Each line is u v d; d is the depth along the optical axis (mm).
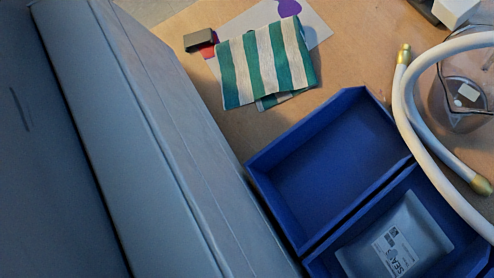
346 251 346
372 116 423
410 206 362
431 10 483
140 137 228
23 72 233
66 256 170
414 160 400
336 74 456
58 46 265
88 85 248
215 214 222
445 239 349
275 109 436
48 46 266
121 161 222
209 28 488
